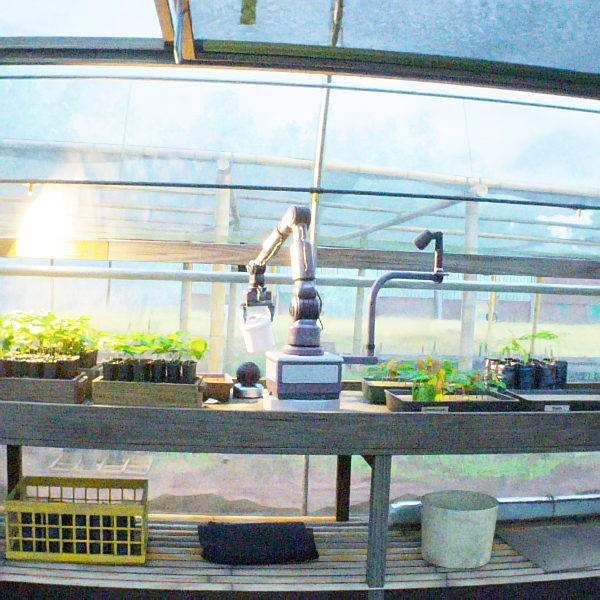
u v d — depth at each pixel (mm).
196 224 11210
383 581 2222
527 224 8094
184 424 2146
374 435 2202
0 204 9715
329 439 2189
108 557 2276
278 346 14272
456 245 11699
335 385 2340
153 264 29594
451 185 5298
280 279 3050
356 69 2473
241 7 1967
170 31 2255
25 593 2668
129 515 2287
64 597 2670
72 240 2922
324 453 2188
